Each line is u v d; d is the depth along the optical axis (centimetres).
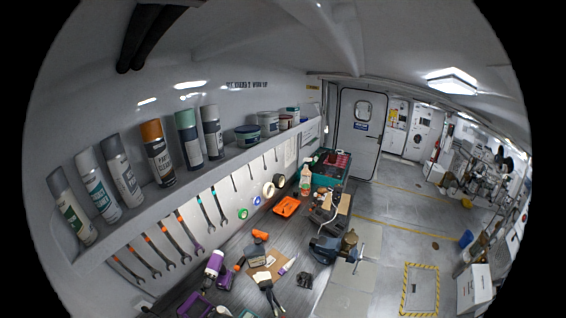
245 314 46.3
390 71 61.4
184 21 17.8
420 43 17.6
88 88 14.0
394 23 15.2
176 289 49.0
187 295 52.2
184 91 43.4
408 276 105.0
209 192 63.0
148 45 16.6
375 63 54.2
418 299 71.2
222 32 28.3
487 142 150.8
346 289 116.7
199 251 62.1
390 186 274.9
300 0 11.8
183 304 43.3
